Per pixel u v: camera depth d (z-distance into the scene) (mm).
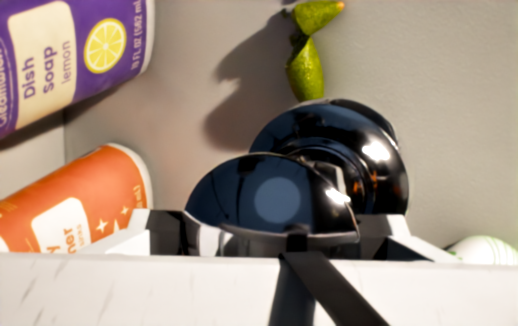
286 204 236
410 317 192
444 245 534
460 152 502
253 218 238
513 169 487
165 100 627
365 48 512
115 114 664
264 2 541
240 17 557
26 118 534
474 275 209
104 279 204
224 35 571
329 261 210
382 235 249
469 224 518
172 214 260
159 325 187
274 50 552
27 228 580
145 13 583
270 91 567
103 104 668
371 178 290
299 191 237
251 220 238
